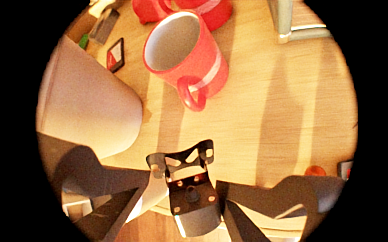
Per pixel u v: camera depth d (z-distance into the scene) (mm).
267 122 176
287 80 171
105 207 60
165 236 1208
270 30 189
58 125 125
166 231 1212
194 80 159
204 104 181
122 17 390
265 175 168
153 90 274
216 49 157
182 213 66
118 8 421
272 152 168
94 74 171
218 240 1002
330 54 150
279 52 180
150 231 1290
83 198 1446
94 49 442
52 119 117
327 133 144
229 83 206
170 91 254
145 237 1308
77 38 530
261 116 180
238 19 214
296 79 167
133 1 240
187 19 153
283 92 172
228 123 198
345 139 133
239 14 215
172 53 200
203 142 92
